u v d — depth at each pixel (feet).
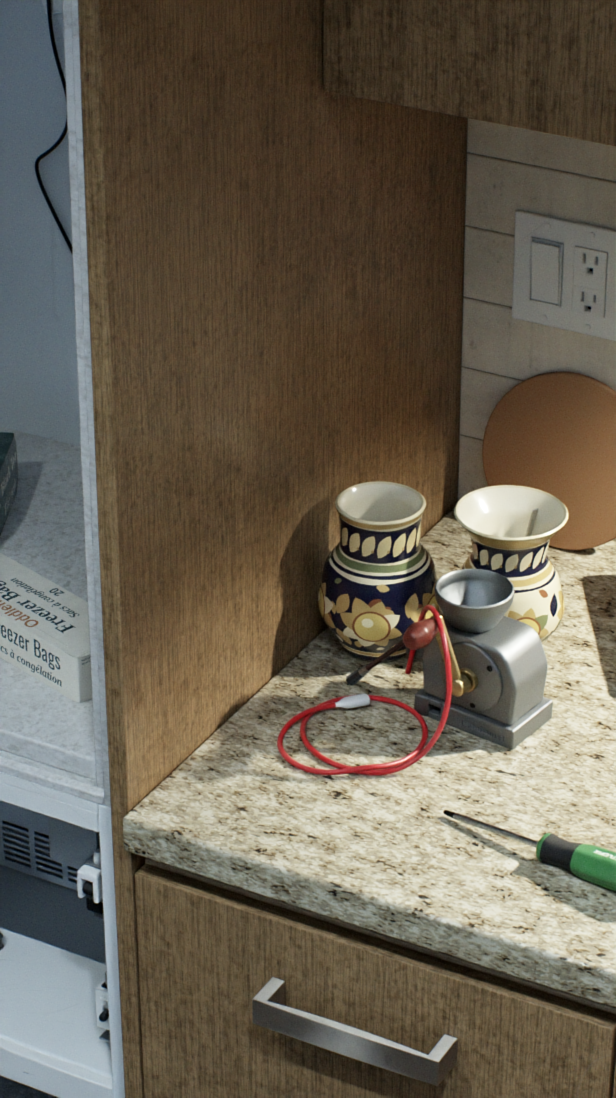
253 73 7.378
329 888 7.456
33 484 9.465
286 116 7.604
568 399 8.896
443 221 8.706
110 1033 8.424
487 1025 7.468
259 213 7.602
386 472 8.778
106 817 8.011
